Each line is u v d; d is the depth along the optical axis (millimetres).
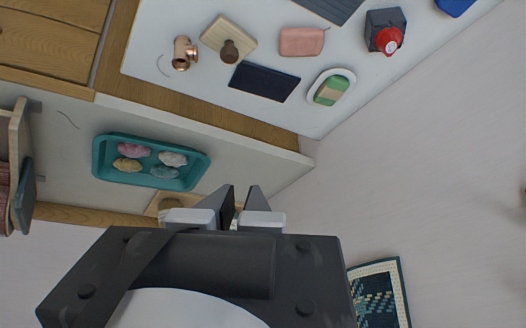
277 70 703
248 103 799
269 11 563
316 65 695
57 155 810
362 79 742
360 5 551
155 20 560
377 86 766
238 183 1043
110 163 865
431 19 584
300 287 97
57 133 723
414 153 687
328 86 719
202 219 134
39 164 841
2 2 620
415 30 610
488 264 522
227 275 92
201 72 692
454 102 617
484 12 561
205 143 817
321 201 931
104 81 735
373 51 609
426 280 620
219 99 779
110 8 819
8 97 591
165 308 68
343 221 843
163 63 659
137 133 756
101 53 756
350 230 817
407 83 725
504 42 533
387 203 731
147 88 798
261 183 1054
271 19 579
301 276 102
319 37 596
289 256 111
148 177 939
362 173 811
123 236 119
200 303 71
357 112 857
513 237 492
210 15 562
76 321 63
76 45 701
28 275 974
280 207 1113
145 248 92
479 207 550
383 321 662
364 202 791
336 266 106
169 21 565
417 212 661
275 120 871
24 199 676
